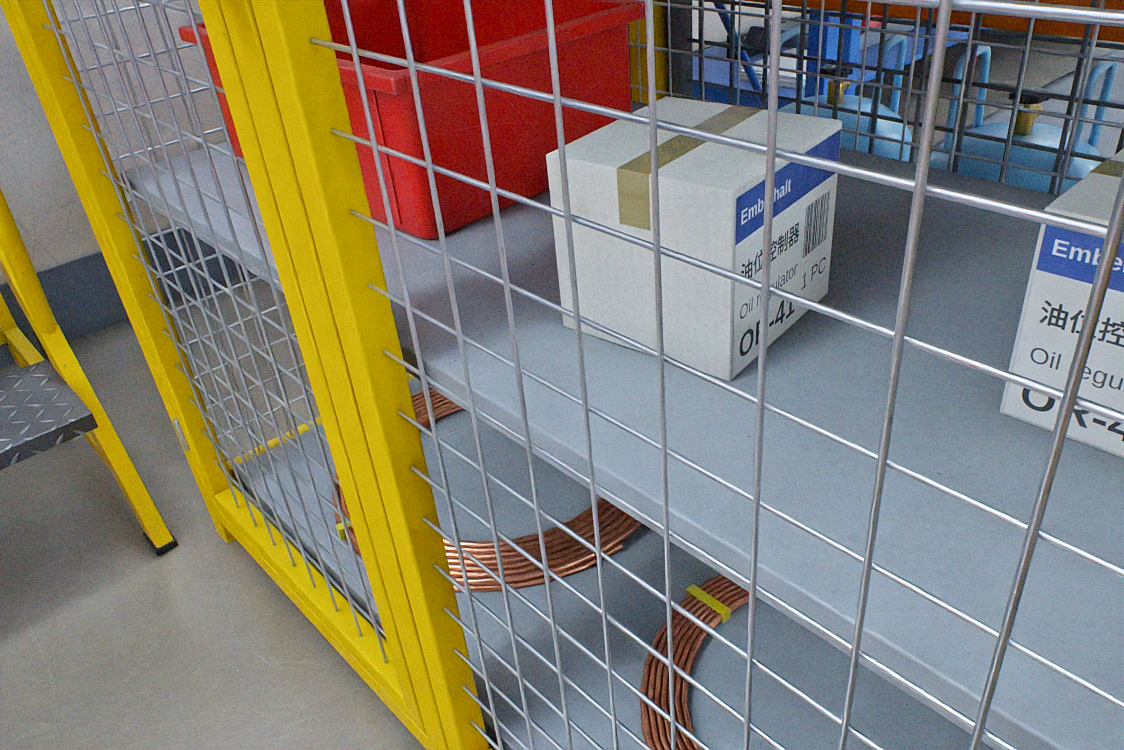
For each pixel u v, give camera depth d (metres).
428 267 0.761
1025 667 0.384
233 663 1.128
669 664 0.490
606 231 0.376
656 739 0.852
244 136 0.587
